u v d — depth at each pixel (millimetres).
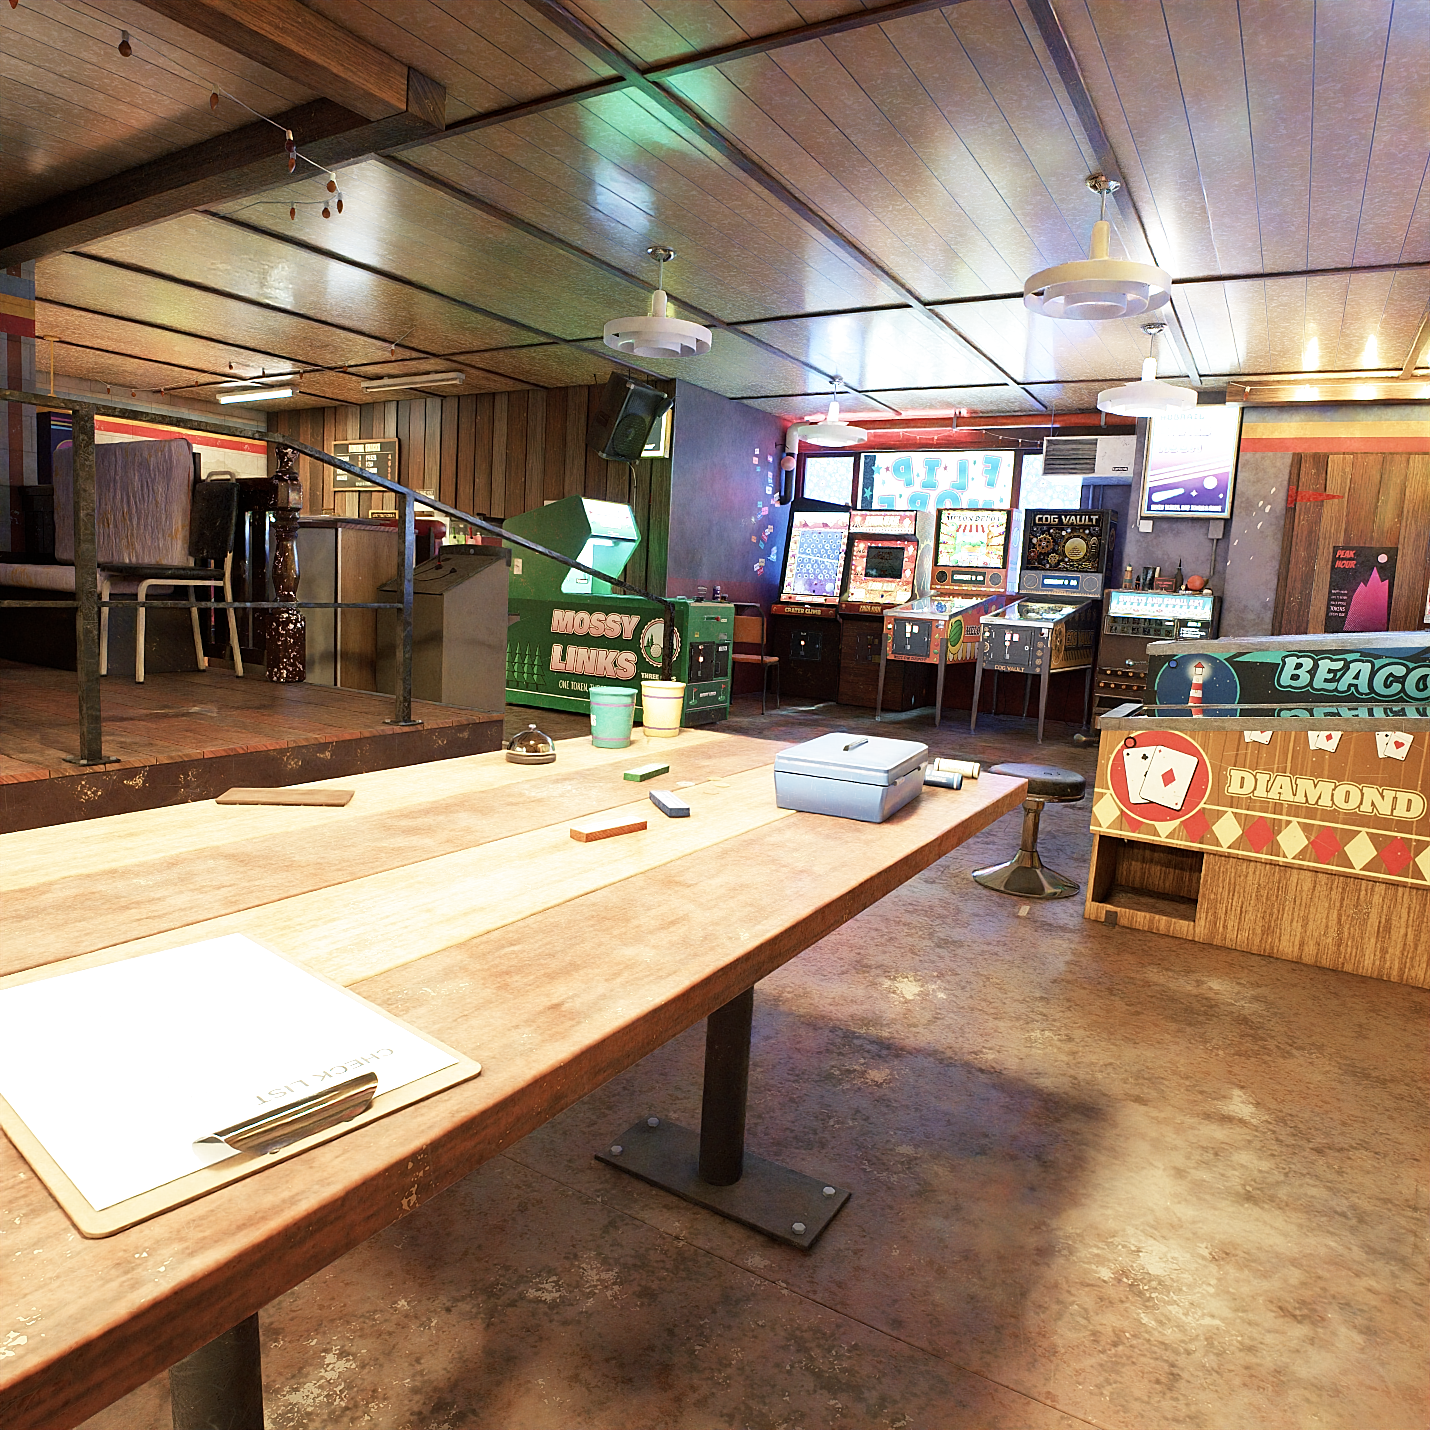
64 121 3588
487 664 5049
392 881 948
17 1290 386
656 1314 1388
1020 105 3170
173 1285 399
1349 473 6587
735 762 1693
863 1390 1268
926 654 7812
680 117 3367
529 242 4822
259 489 4136
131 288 5918
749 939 849
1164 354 6209
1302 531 6772
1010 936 3071
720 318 6055
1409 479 6404
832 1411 1231
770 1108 1975
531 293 5718
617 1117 1909
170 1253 417
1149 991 2678
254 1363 864
